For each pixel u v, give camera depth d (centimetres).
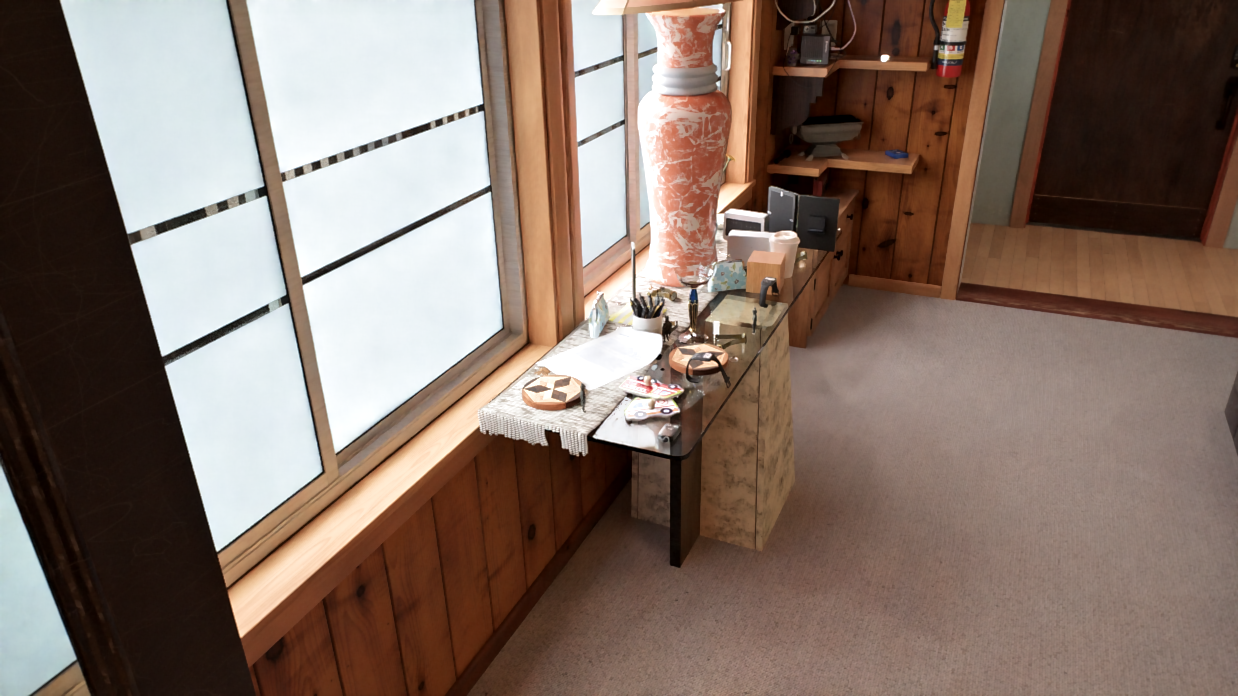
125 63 126.9
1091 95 504.7
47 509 65.6
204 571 79.2
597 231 289.3
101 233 64.9
